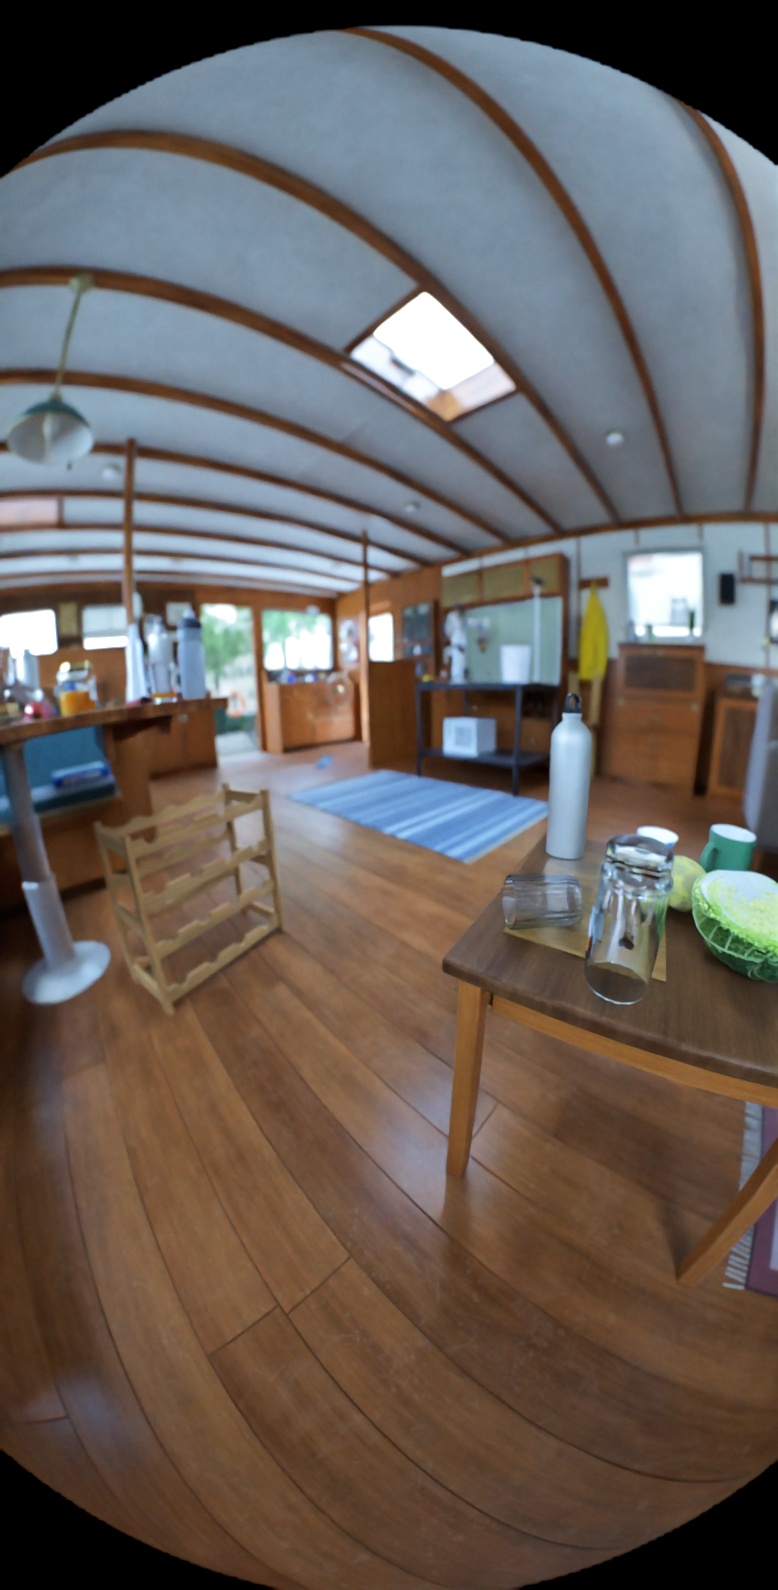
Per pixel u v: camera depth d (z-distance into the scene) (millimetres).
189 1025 894
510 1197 523
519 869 674
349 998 1019
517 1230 469
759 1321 197
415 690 4476
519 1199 517
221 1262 413
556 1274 393
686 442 1616
